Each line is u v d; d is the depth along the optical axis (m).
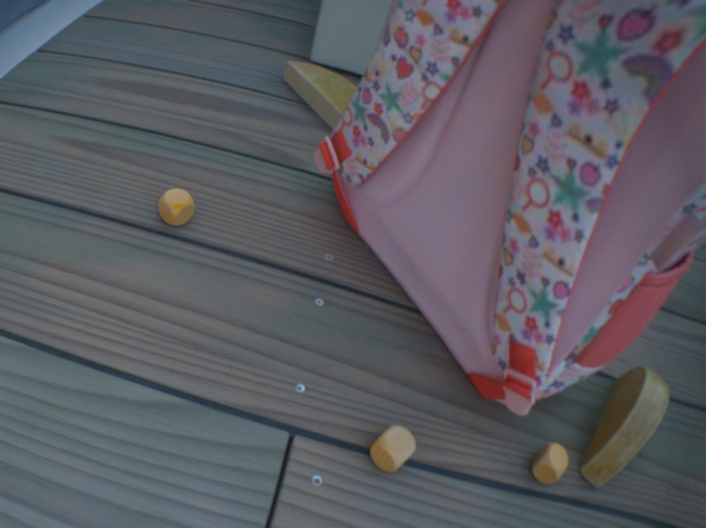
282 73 0.717
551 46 0.225
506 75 0.288
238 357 0.418
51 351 0.413
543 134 0.250
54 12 0.818
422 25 0.306
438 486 0.357
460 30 0.280
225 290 0.458
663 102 0.201
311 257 0.490
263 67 0.723
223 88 0.672
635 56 0.188
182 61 0.716
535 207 0.272
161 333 0.427
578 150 0.230
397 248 0.458
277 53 0.760
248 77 0.699
